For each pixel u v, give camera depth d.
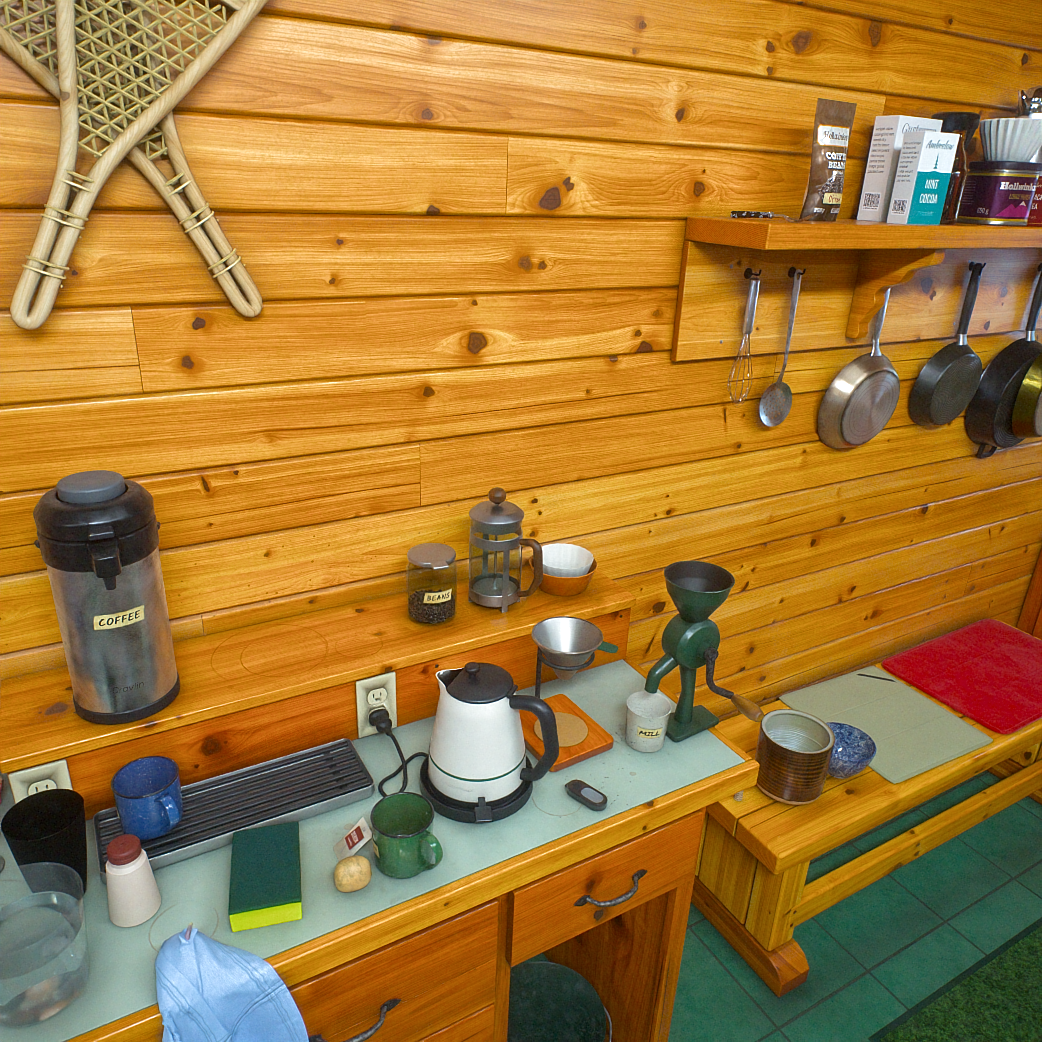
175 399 1.246
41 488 1.201
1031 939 2.130
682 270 1.629
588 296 1.551
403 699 1.407
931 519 2.436
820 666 2.421
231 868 1.077
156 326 1.196
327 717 1.341
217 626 1.414
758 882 1.955
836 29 1.617
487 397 1.520
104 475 1.114
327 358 1.341
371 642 1.404
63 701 1.218
